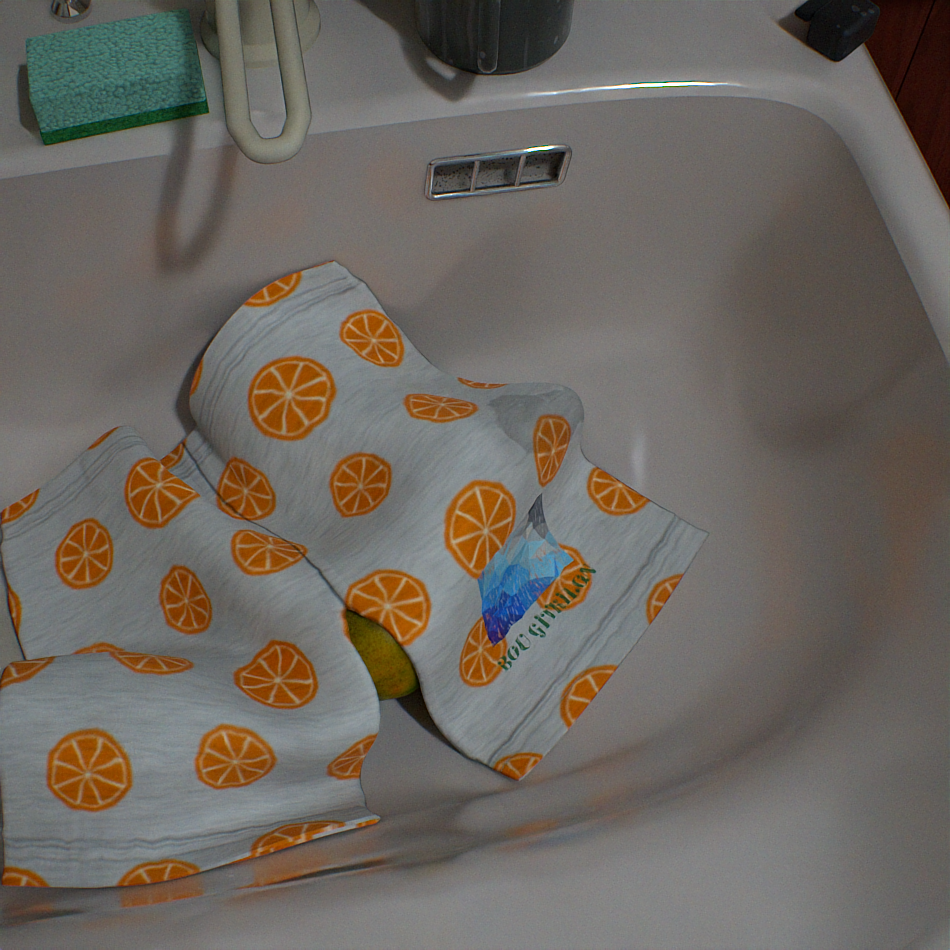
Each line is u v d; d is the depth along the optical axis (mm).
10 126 540
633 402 676
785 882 423
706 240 640
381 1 584
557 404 620
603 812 499
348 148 561
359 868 480
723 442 645
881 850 422
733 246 636
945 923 383
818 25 561
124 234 578
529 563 617
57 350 633
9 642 616
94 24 574
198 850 520
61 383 650
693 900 425
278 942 429
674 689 592
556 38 554
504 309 671
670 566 625
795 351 602
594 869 446
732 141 589
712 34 577
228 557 577
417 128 559
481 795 555
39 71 519
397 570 558
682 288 666
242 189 569
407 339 655
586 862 450
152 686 522
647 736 573
